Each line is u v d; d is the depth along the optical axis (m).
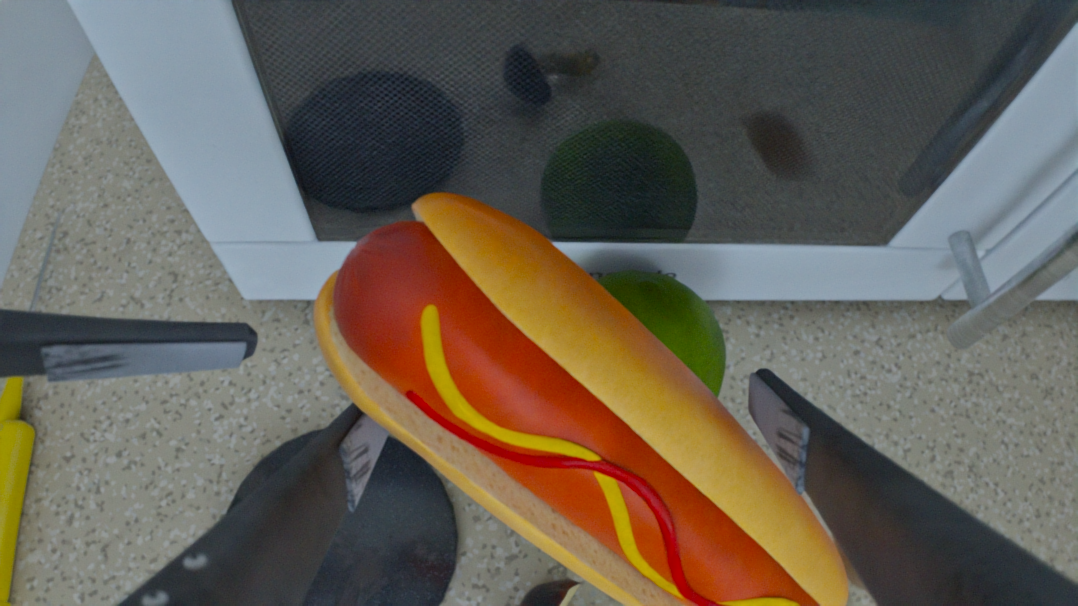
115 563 0.262
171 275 0.324
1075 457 0.305
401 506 0.275
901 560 0.074
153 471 0.281
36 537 0.264
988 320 0.246
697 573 0.134
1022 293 0.227
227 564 0.072
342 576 0.260
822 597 0.143
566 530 0.131
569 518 0.127
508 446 0.111
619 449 0.118
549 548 0.129
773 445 0.120
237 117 0.200
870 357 0.325
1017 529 0.288
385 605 0.257
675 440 0.113
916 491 0.079
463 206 0.099
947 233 0.268
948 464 0.301
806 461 0.106
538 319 0.098
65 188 0.345
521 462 0.112
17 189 0.355
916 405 0.314
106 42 0.170
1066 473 0.301
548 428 0.110
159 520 0.272
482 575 0.271
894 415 0.312
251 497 0.088
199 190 0.231
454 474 0.115
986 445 0.307
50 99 0.386
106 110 0.370
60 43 0.409
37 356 0.093
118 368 0.101
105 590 0.257
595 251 0.276
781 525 0.131
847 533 0.089
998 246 0.282
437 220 0.098
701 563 0.133
